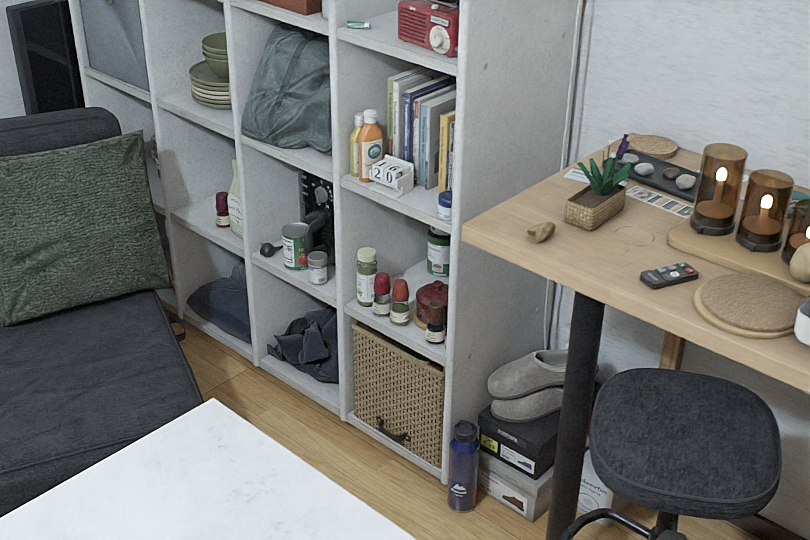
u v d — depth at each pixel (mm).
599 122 2255
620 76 2171
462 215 2092
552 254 1730
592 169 1853
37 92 2884
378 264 2538
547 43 2100
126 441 2118
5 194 2367
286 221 2754
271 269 2648
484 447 2449
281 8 2245
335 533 1423
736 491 1578
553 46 2122
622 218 1848
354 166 2292
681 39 2039
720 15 1961
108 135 2572
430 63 1977
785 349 1495
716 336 1529
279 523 1438
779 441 1691
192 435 1600
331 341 2818
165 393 2231
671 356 2328
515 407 2370
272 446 1581
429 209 2175
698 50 2022
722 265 1702
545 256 1723
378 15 2208
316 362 2795
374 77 2272
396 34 2095
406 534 1423
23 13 2765
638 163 2049
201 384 2865
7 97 2899
